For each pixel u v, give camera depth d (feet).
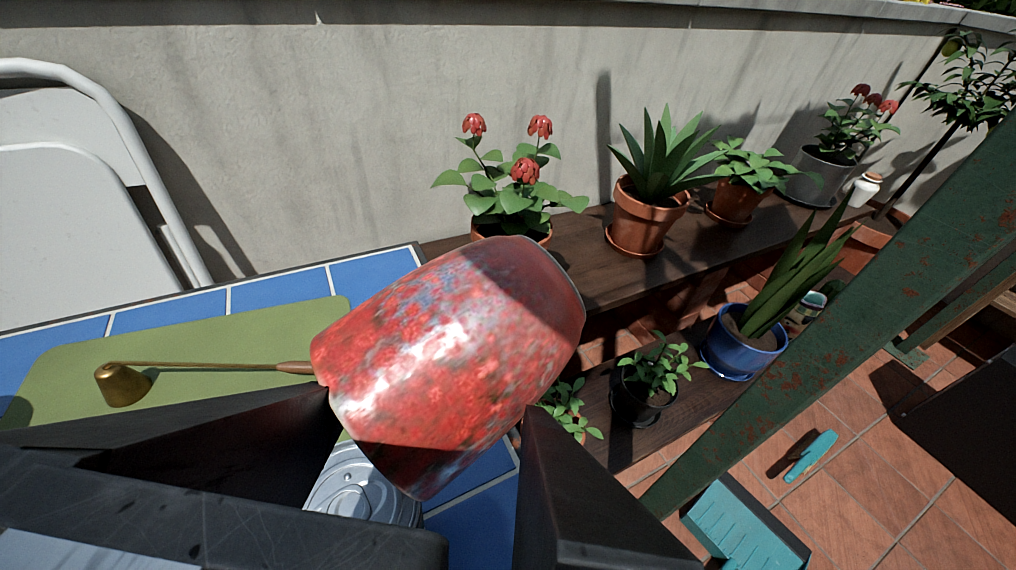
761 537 2.990
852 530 3.091
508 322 0.439
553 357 0.474
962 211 0.674
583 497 0.205
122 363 0.953
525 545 0.266
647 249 3.172
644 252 3.198
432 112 2.476
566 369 4.047
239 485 0.274
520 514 0.336
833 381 0.945
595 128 3.183
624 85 3.031
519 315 0.445
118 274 2.009
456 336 0.421
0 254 1.746
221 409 0.267
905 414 3.789
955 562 2.966
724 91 3.603
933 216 0.710
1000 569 2.949
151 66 1.733
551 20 2.436
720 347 3.145
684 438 3.576
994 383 3.136
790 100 4.181
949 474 3.512
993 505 3.301
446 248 3.084
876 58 4.423
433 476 0.424
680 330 3.706
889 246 0.780
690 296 3.569
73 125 1.673
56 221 1.782
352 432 0.384
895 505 3.266
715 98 3.610
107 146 1.755
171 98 1.839
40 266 1.838
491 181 2.260
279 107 2.072
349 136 2.338
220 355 1.144
